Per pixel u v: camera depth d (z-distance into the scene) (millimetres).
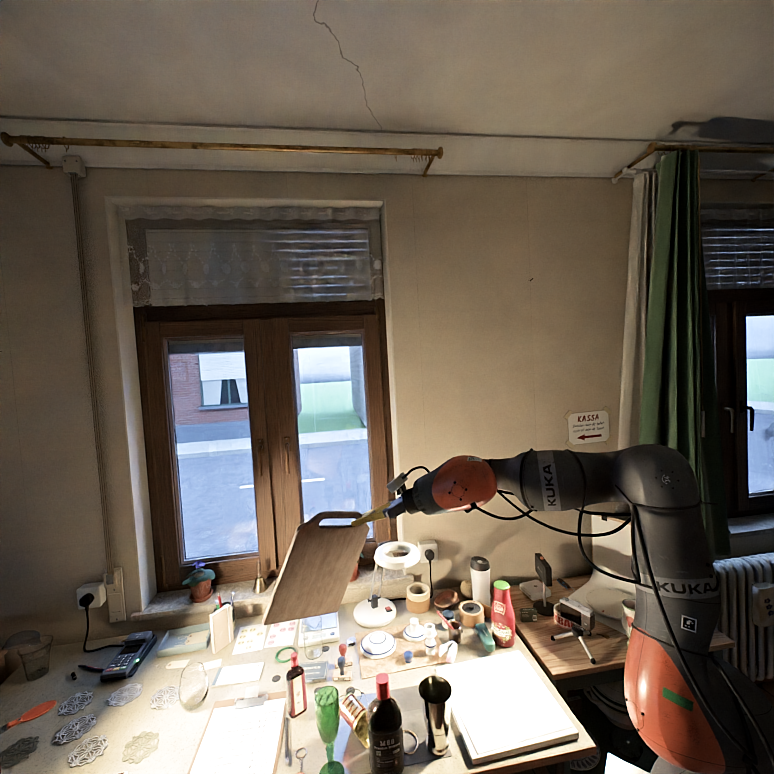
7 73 1150
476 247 1701
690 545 703
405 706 1133
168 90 1247
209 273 1579
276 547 1750
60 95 1246
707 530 1586
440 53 1159
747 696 666
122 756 1035
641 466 737
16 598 1481
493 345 1730
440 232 1674
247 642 1440
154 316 1637
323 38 1084
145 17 995
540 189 1735
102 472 1488
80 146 1414
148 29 1029
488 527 1759
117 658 1352
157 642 1473
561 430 1795
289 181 1573
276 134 1476
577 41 1145
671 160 1527
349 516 1016
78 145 1317
